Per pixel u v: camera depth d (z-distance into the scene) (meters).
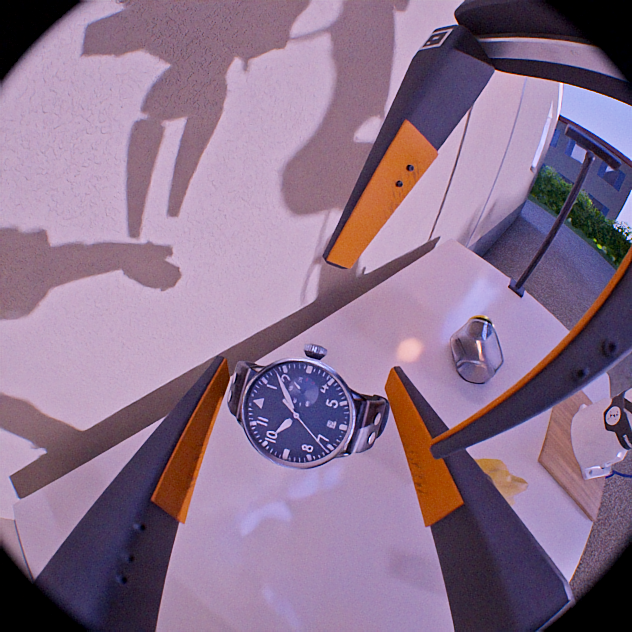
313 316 0.507
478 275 0.566
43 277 0.116
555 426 0.254
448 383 0.346
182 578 0.128
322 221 0.334
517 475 0.221
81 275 0.150
